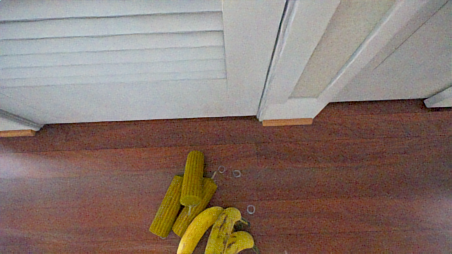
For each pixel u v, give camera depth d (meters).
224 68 0.353
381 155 0.504
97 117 0.525
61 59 0.323
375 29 0.264
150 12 0.243
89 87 0.389
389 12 0.240
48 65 0.328
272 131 0.541
